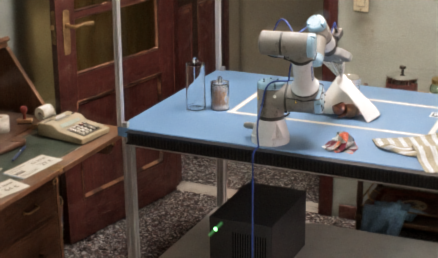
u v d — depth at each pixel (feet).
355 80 10.625
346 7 13.531
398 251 11.693
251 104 11.098
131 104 14.330
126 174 10.504
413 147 9.358
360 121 10.423
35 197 11.524
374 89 11.690
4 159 10.158
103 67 13.558
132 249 10.826
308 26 9.650
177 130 10.174
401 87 12.588
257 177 16.308
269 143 9.616
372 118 10.414
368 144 9.665
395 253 11.640
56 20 12.537
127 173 10.518
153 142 10.064
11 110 11.885
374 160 9.198
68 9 12.700
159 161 15.147
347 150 9.478
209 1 19.272
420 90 13.416
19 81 11.684
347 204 14.487
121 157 14.346
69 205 13.437
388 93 11.511
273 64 20.918
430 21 13.041
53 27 12.581
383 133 10.006
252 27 20.868
